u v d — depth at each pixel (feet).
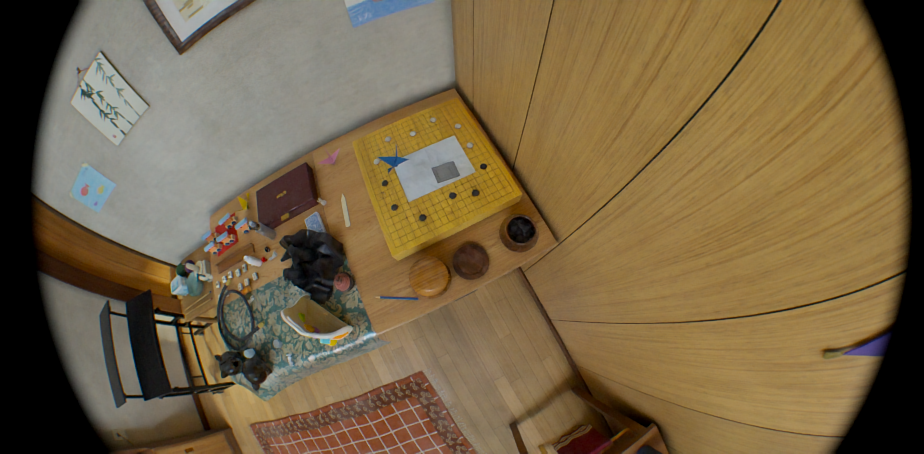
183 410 2.418
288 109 2.520
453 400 4.018
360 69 2.653
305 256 2.469
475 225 2.793
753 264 0.719
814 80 0.251
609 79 1.217
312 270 2.444
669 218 1.215
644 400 2.021
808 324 0.384
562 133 1.893
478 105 3.222
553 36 1.427
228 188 2.780
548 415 3.843
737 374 0.814
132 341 1.422
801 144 0.387
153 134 1.386
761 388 0.605
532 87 1.959
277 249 2.651
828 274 0.309
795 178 0.446
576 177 1.981
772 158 0.532
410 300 2.480
